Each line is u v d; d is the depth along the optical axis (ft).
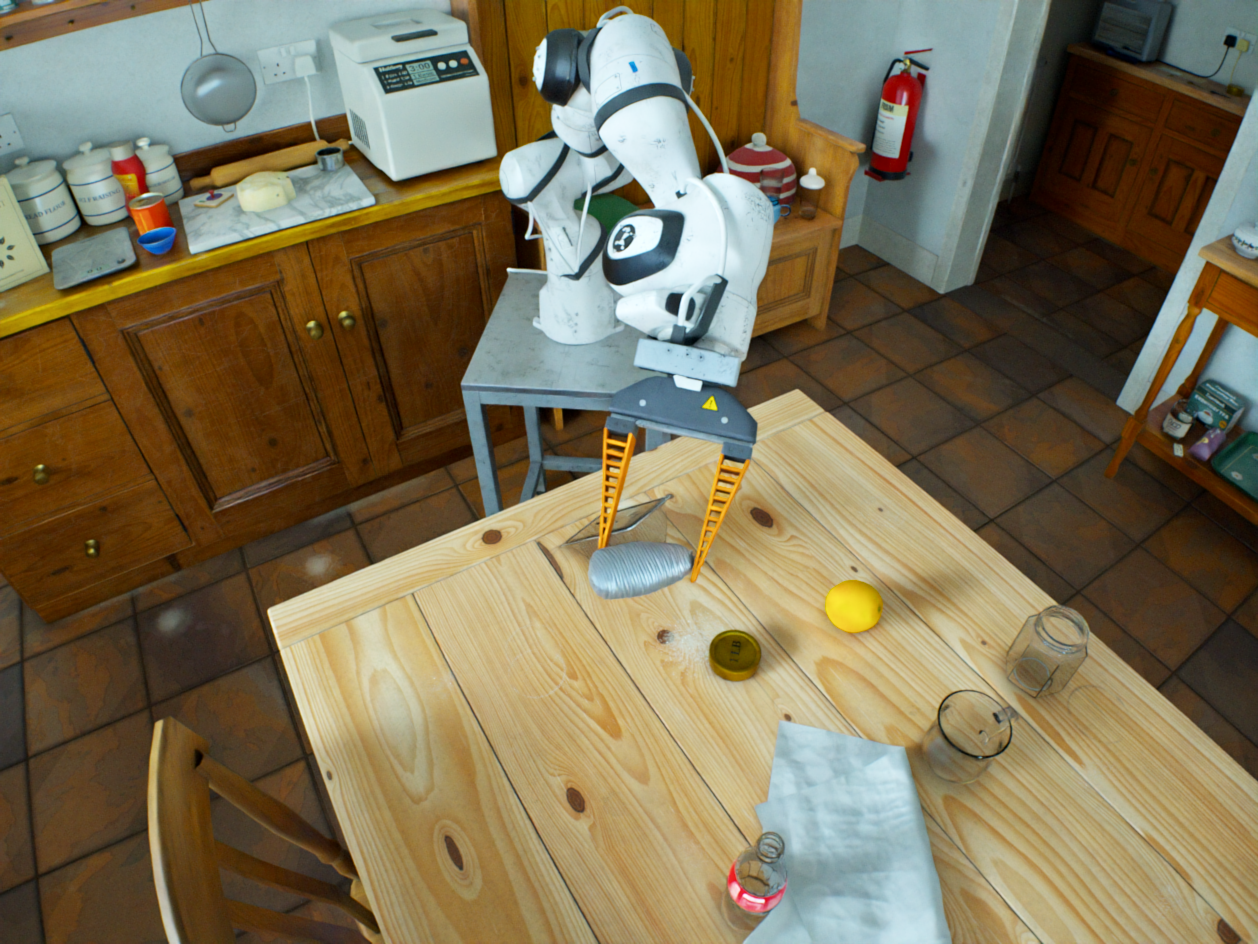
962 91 8.432
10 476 5.059
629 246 2.477
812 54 8.485
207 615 6.175
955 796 2.583
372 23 5.511
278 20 5.569
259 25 5.518
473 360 4.840
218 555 6.649
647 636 3.099
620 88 2.745
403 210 5.464
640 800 2.602
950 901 2.321
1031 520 6.932
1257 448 6.685
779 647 3.055
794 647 3.055
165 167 5.365
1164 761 2.632
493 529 3.525
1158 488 7.231
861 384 8.442
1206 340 7.054
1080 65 10.494
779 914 2.288
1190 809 2.488
